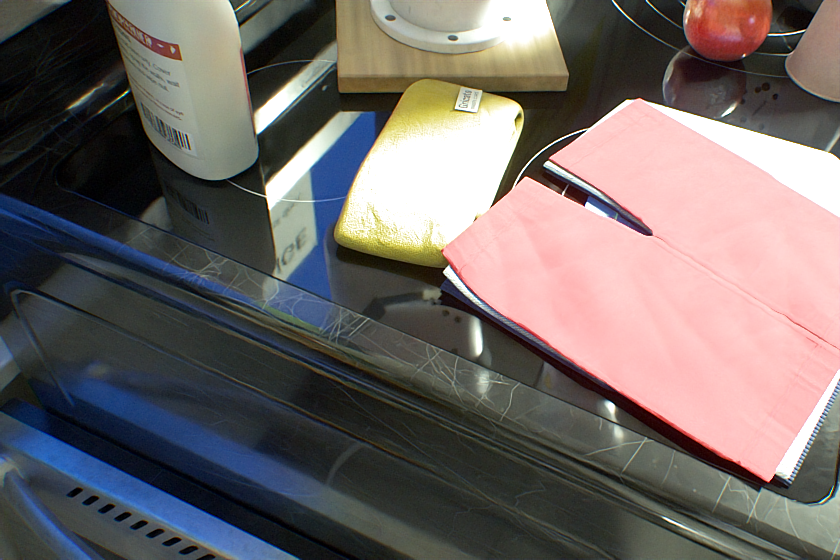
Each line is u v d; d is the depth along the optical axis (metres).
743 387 0.478
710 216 0.570
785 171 0.625
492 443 0.473
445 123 0.573
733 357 0.490
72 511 0.758
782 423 0.466
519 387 0.470
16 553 0.917
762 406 0.472
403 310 0.499
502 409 0.459
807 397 0.478
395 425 0.507
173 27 0.465
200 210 0.535
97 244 0.509
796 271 0.544
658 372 0.479
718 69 0.712
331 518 0.661
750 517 0.433
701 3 0.680
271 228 0.531
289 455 0.608
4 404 0.763
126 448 0.750
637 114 0.639
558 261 0.527
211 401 0.597
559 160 0.595
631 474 0.443
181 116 0.510
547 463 0.463
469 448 0.488
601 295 0.511
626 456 0.448
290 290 0.498
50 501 0.764
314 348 0.482
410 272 0.520
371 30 0.661
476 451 0.487
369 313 0.495
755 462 0.448
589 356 0.481
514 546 0.556
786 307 0.522
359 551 0.687
